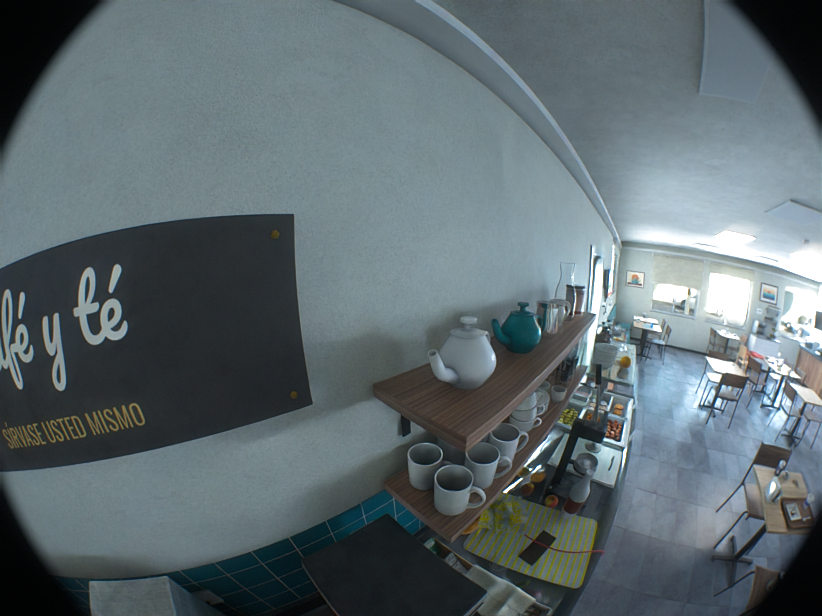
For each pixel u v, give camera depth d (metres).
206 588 0.212
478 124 0.584
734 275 2.934
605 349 1.279
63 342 0.097
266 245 0.298
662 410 2.462
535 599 0.408
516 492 0.961
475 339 0.440
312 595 0.419
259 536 0.333
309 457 0.409
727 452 1.185
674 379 3.183
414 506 0.477
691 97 0.323
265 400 0.326
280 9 0.174
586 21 0.271
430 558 0.353
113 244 0.146
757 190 0.487
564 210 1.195
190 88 0.159
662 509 1.098
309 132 0.311
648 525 1.028
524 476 1.027
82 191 0.094
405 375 0.524
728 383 1.590
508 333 0.617
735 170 0.523
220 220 0.246
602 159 1.268
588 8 0.215
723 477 0.947
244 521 0.313
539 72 0.611
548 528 0.724
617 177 1.499
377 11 0.274
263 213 0.300
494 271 0.731
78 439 0.099
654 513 1.106
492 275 0.727
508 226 0.757
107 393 0.151
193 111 0.180
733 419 1.578
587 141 1.087
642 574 0.647
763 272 2.125
